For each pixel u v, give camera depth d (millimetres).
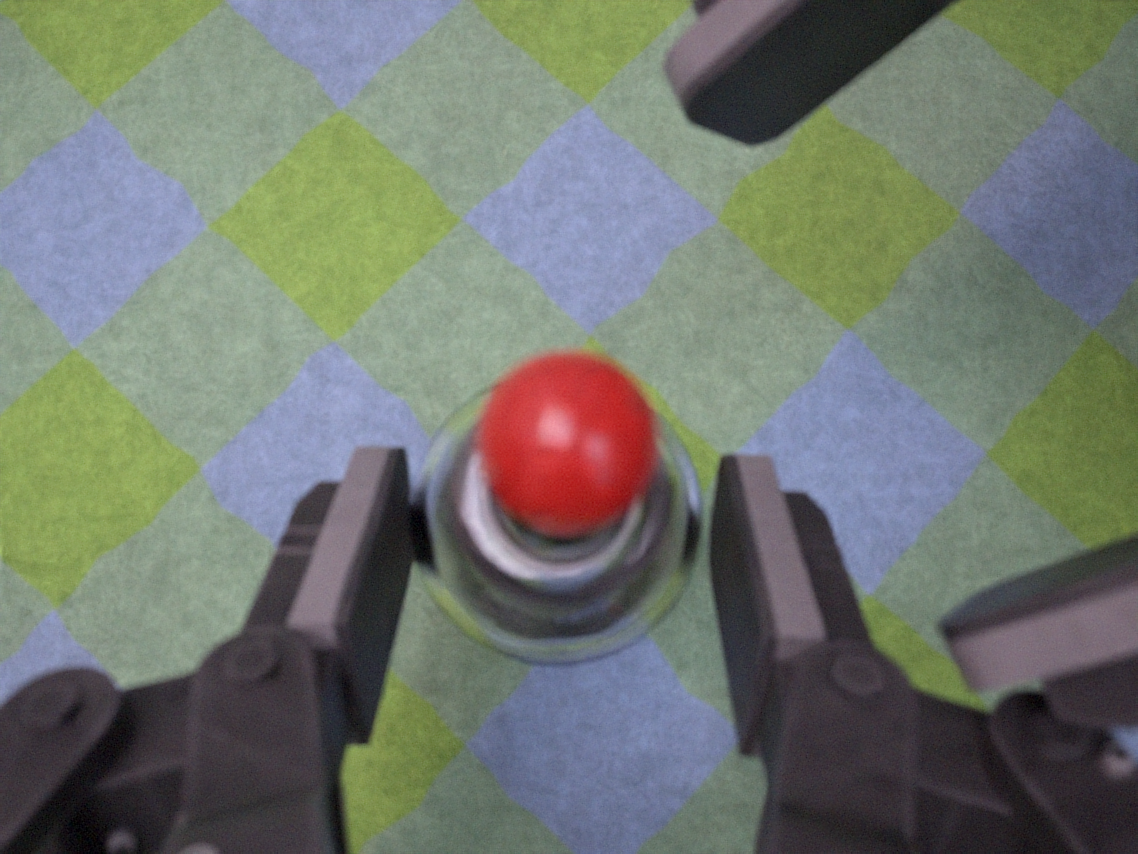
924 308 186
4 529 173
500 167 191
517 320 185
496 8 198
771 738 96
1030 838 82
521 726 169
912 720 83
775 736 94
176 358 182
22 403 179
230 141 191
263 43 195
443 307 185
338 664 98
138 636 170
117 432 178
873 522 178
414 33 197
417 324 184
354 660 98
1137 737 172
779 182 192
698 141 193
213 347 182
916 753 86
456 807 166
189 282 185
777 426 181
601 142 193
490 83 195
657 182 191
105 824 85
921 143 194
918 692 92
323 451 179
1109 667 74
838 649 91
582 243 188
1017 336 186
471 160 191
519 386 63
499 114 194
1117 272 189
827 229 190
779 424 181
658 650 173
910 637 174
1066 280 188
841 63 97
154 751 85
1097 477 181
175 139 190
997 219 190
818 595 104
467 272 187
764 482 116
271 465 178
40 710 81
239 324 183
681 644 173
